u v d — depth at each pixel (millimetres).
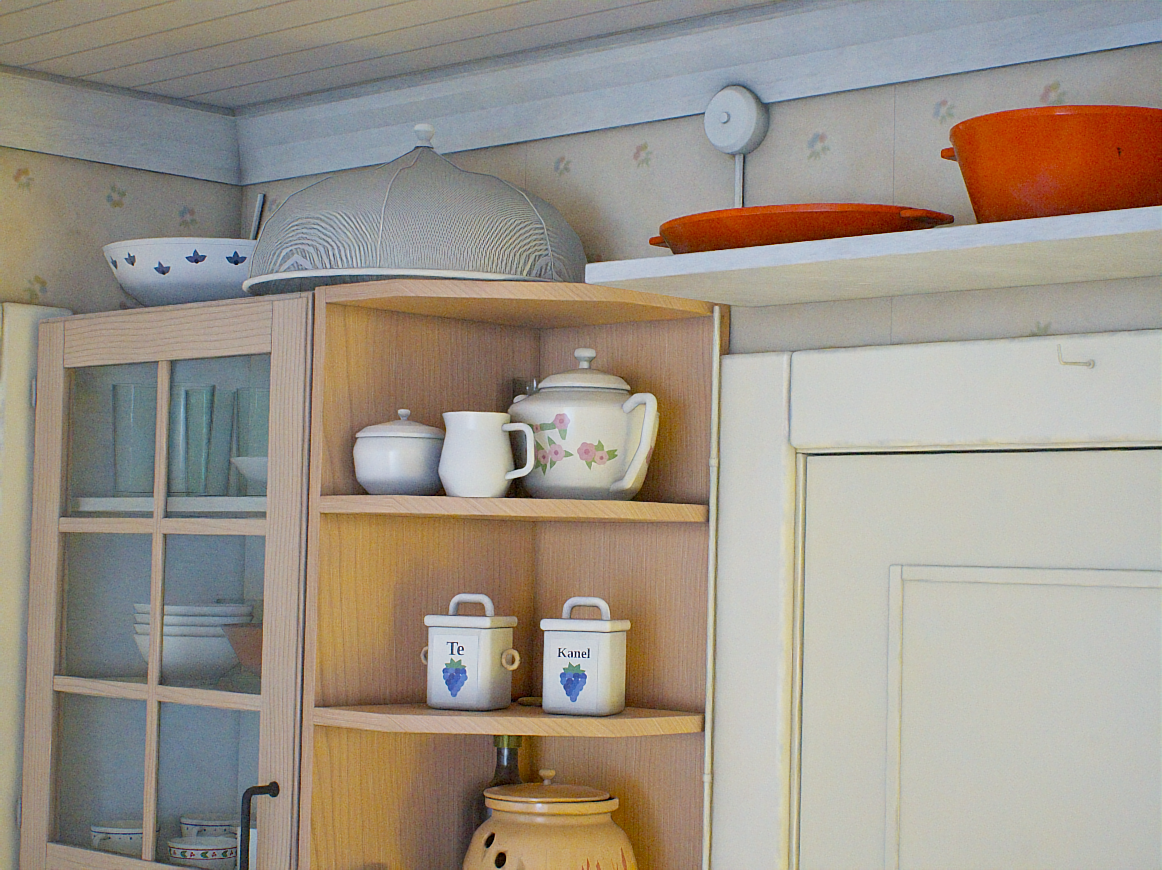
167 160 2948
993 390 2179
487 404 2563
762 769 2351
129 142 2898
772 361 2371
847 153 2343
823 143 2366
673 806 2446
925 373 2235
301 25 2477
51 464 2739
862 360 2290
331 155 2901
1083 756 2118
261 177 3003
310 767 2373
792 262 2062
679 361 2474
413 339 2485
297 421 2418
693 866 2422
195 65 2694
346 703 2407
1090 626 2120
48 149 2823
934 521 2248
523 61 2586
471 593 2539
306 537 2407
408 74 2717
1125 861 2081
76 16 2459
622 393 2369
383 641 2446
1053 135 1906
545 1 2344
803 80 2372
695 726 2387
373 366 2443
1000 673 2185
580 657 2336
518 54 2593
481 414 2305
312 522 2392
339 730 2399
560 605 2580
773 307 2401
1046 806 2142
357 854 2414
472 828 2534
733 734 2380
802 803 2343
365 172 2465
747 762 2365
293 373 2427
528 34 2494
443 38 2523
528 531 2605
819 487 2349
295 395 2423
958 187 2245
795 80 2379
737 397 2401
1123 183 1910
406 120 2781
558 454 2328
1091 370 2106
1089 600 2122
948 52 2245
